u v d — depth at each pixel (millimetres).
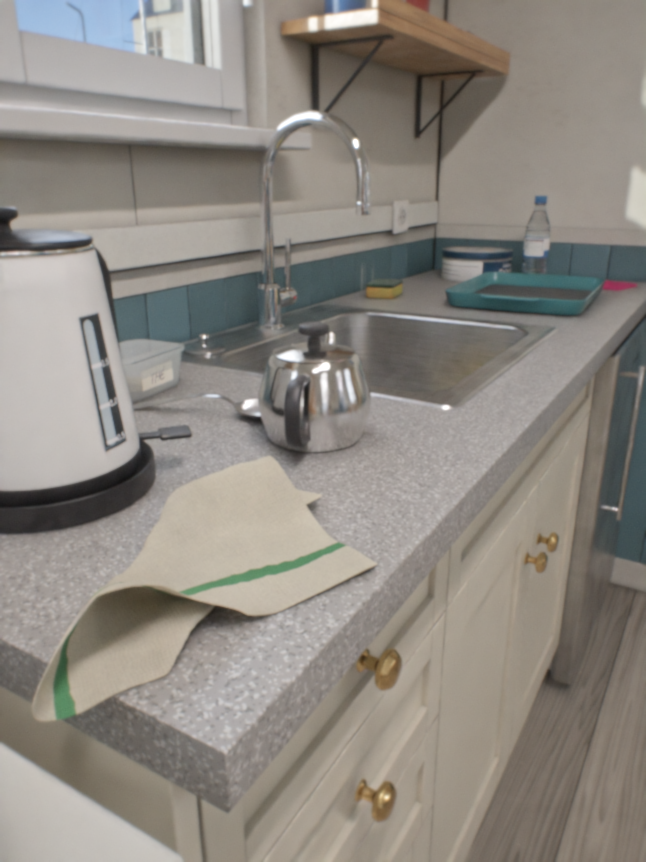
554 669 1622
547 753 1480
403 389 1400
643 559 2024
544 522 1213
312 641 412
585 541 1486
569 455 1270
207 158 1163
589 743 1514
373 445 713
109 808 410
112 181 1001
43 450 533
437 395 867
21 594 460
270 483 544
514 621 1095
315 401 665
